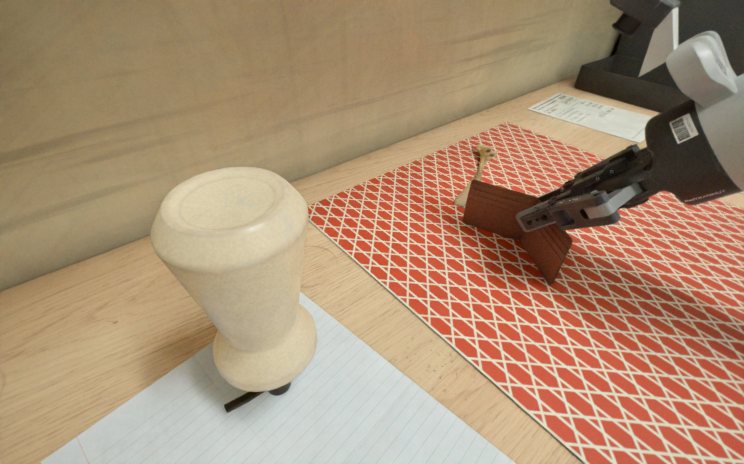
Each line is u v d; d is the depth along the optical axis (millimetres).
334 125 523
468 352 308
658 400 279
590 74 820
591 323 333
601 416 269
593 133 662
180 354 305
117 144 361
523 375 293
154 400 274
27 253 357
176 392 279
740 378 294
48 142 326
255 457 245
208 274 155
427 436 257
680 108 262
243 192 183
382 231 432
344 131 540
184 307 343
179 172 414
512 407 275
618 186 281
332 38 454
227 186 187
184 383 284
